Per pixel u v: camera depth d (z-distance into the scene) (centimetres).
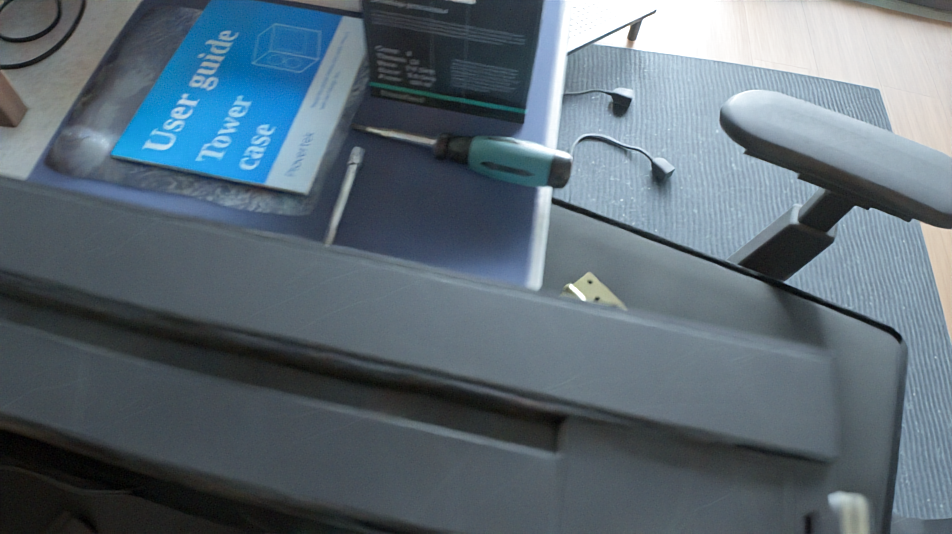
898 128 157.5
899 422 65.8
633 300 70.1
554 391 18.1
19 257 19.1
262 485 16.6
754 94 63.2
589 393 18.1
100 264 19.2
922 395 118.9
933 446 113.6
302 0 57.4
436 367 18.2
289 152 47.7
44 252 19.3
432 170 48.6
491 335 18.8
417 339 18.6
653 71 160.5
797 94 159.8
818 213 67.8
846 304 128.6
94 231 19.8
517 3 42.2
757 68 163.7
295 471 16.9
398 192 47.3
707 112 154.1
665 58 163.2
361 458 17.1
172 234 19.9
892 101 162.7
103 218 20.0
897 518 64.8
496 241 45.6
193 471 16.7
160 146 47.3
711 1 177.9
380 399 19.0
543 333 19.0
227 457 16.9
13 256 19.1
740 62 165.3
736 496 17.3
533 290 19.7
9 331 18.2
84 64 52.8
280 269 19.5
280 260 19.7
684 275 72.8
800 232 70.2
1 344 18.0
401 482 16.9
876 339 70.2
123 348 19.3
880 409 65.4
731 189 142.0
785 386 18.6
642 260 73.3
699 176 143.6
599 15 155.8
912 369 121.7
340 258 19.9
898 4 186.2
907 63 171.8
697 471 17.6
